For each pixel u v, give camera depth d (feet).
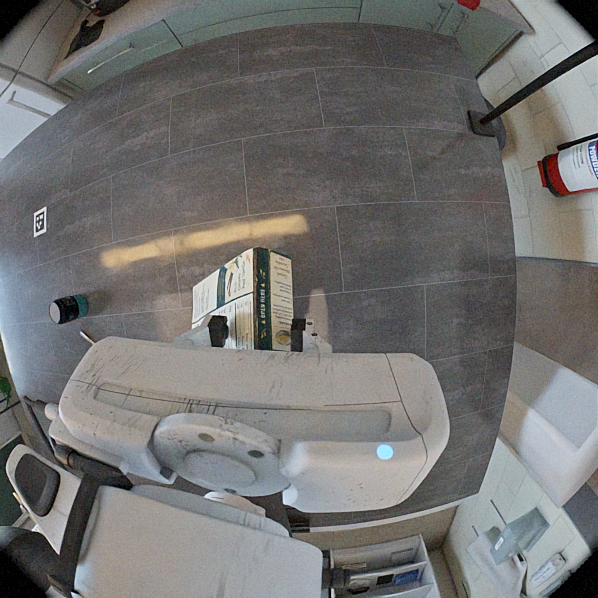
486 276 1.706
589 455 1.106
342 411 0.390
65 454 0.291
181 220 1.752
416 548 5.271
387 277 1.744
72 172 1.728
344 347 1.817
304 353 0.495
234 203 1.724
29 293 1.904
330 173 1.672
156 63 1.573
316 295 1.779
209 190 1.718
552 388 1.862
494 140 1.556
